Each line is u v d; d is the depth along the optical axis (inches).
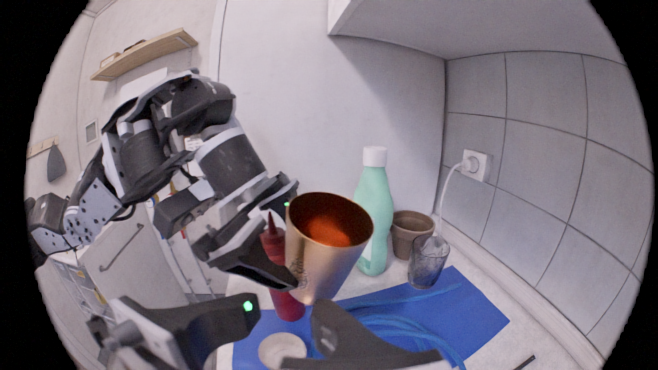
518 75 9.59
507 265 13.02
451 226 20.43
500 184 13.96
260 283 6.00
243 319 3.28
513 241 12.60
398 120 18.19
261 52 12.84
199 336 2.32
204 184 6.73
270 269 5.76
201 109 5.11
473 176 15.82
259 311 4.00
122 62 15.41
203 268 42.59
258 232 5.47
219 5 9.69
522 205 11.74
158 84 3.97
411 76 16.85
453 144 19.29
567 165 7.23
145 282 26.99
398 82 16.78
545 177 9.36
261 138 15.53
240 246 4.55
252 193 6.18
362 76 15.80
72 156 15.74
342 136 17.36
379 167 14.11
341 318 3.11
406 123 18.51
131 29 15.19
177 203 5.90
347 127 17.18
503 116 12.42
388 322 11.43
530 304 9.24
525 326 8.19
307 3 11.90
